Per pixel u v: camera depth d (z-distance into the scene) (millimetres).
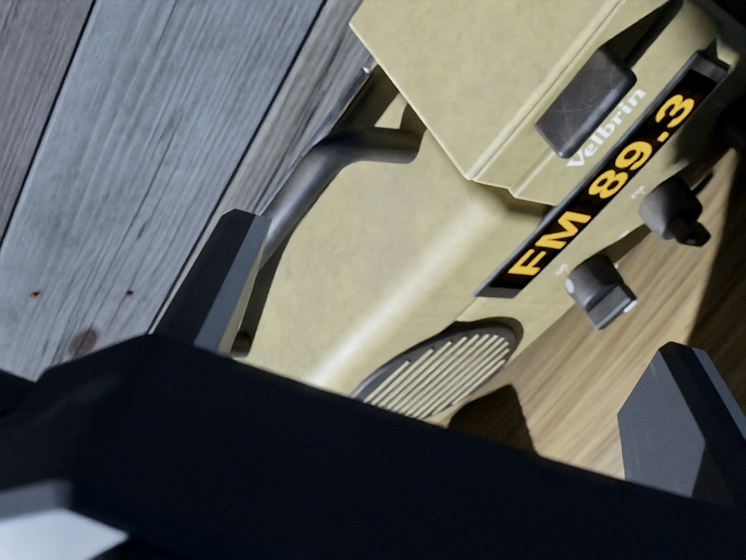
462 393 416
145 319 754
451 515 62
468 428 447
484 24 278
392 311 339
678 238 303
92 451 65
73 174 624
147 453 66
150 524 60
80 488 62
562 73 249
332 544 59
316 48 618
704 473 92
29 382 88
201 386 74
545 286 355
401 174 341
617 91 235
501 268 327
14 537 66
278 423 71
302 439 69
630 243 350
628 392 357
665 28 242
